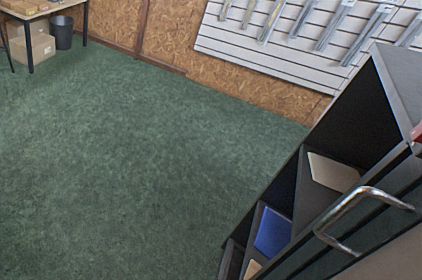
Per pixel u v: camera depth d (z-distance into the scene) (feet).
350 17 3.984
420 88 1.127
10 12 5.721
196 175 4.025
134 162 4.171
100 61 6.990
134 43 7.057
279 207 2.402
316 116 4.952
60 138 4.516
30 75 6.208
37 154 4.227
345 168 1.813
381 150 1.734
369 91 1.648
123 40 7.265
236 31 5.127
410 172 0.826
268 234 2.206
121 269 2.917
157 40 6.542
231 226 3.368
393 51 1.456
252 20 4.865
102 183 3.812
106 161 4.149
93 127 4.775
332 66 4.376
